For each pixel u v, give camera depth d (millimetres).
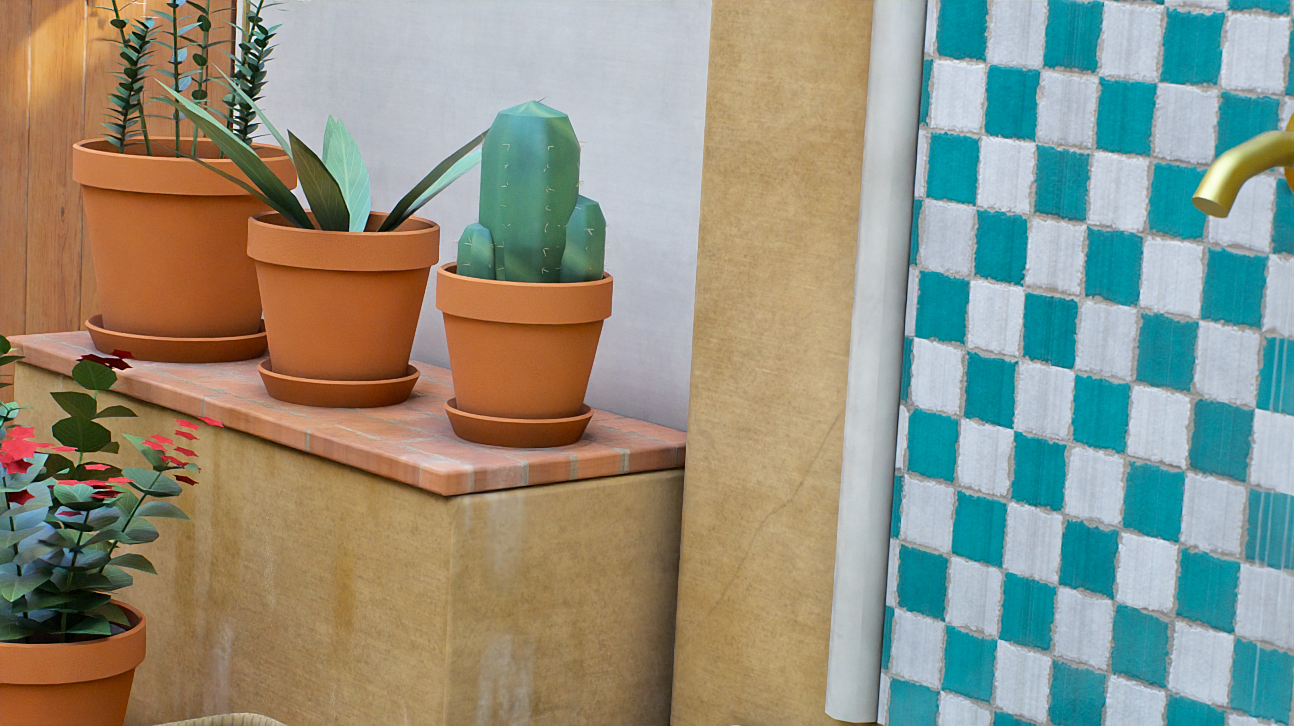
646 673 2307
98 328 2548
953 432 2031
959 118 2006
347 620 2257
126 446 2491
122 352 2448
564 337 2222
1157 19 1870
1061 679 1971
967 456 2023
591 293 2224
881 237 2050
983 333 2003
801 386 2155
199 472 2255
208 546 2403
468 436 2252
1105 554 1934
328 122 2526
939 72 2017
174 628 2452
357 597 2245
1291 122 1787
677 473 2296
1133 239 1898
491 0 2499
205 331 2537
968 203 2005
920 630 2069
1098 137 1914
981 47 1986
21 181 3137
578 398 2261
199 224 2501
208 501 2398
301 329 2350
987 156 1989
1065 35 1929
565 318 2212
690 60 2311
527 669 2221
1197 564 1876
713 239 2217
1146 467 1903
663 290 2355
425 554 2174
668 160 2340
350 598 2252
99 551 2257
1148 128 1882
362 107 2653
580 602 2247
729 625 2234
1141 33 1881
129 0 2945
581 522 2234
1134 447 1909
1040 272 1960
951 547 2040
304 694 2310
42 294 3120
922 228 2040
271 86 2762
